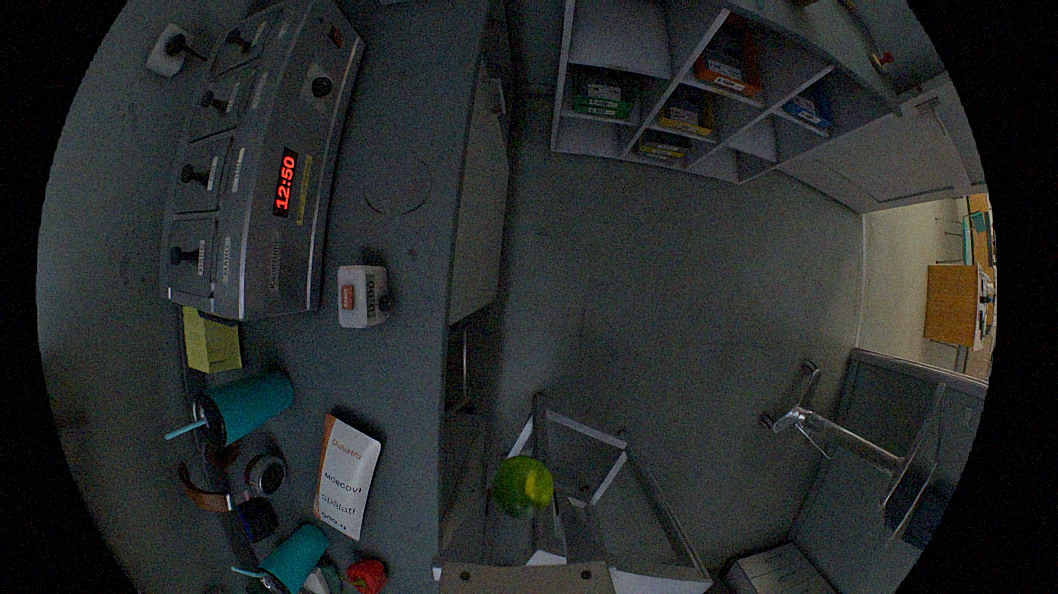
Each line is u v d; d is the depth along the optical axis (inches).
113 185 8.44
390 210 17.29
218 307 11.11
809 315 49.15
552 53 38.99
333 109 15.47
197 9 9.50
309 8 10.42
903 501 13.73
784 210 48.83
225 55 10.57
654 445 52.10
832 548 32.84
